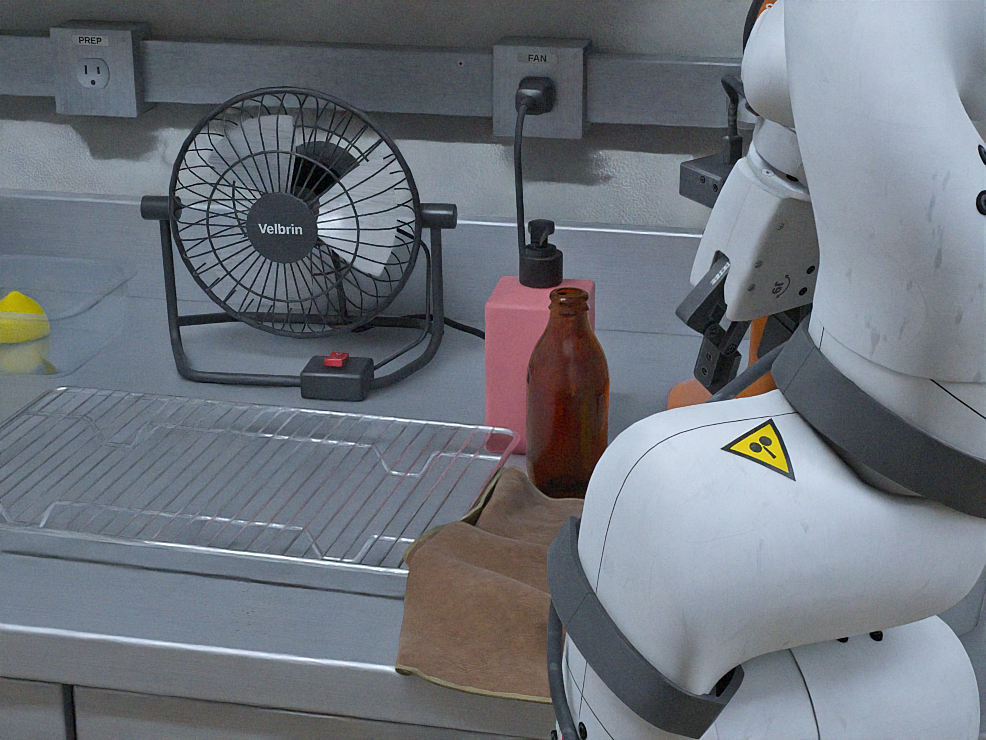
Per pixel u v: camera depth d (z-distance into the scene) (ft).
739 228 3.715
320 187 5.722
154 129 6.007
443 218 5.299
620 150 5.696
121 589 4.143
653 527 2.143
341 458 4.847
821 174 2.071
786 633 2.198
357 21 5.740
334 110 5.372
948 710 2.432
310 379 5.220
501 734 3.856
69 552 4.321
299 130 5.901
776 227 3.682
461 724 3.817
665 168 5.684
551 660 2.387
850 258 2.084
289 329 5.825
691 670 2.168
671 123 5.533
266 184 5.390
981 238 2.012
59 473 4.757
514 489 4.436
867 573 2.182
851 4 2.007
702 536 2.117
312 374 5.217
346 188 5.361
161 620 4.005
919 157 1.987
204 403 4.984
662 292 5.730
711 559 2.116
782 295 3.837
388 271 5.904
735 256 3.742
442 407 5.191
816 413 2.162
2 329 5.656
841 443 2.148
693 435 2.177
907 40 1.993
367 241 5.350
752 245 3.704
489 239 5.794
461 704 3.801
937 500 2.169
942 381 2.094
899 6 2.003
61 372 5.460
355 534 4.411
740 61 5.457
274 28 5.805
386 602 4.083
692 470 2.142
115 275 6.119
